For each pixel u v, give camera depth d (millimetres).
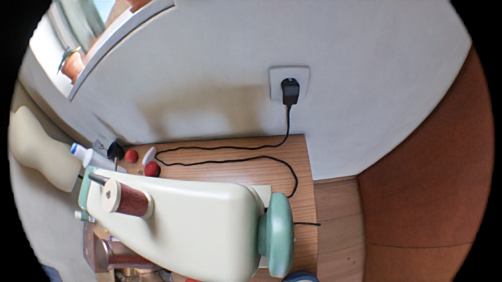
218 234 82
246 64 231
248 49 204
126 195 70
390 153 542
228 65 232
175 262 70
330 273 609
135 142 502
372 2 78
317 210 912
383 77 201
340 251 692
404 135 395
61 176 233
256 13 146
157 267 245
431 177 220
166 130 421
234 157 417
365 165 733
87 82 180
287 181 356
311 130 411
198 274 66
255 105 328
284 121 378
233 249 76
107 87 223
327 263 666
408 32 81
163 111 338
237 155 419
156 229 85
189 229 85
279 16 148
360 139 447
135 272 619
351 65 203
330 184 996
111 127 390
